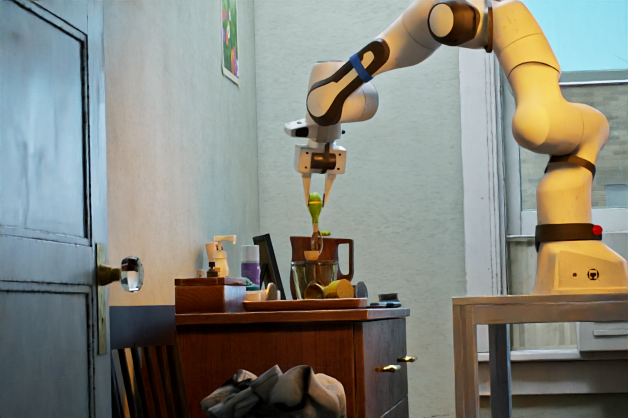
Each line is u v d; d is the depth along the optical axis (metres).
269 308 3.660
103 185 2.734
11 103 2.273
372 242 5.520
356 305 3.638
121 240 3.612
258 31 5.593
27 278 2.295
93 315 2.643
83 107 2.649
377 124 5.537
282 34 5.585
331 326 3.626
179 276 4.217
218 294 3.701
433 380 5.477
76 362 2.560
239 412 3.182
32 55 2.380
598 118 3.741
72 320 2.545
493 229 5.458
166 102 4.131
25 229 2.302
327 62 4.169
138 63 3.835
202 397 3.648
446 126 5.514
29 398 2.310
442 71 5.524
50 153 2.456
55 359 2.445
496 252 5.457
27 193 2.333
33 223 2.357
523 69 3.726
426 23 3.932
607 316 3.457
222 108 4.925
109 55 3.561
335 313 3.615
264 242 4.922
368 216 5.525
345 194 5.537
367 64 3.995
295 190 5.555
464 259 5.486
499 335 3.942
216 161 4.796
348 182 5.538
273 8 5.592
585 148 3.709
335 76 4.042
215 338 3.651
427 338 5.486
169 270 4.099
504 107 5.592
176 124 4.244
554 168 3.742
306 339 3.631
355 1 5.565
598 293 3.461
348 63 4.024
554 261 3.648
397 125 5.530
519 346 5.574
